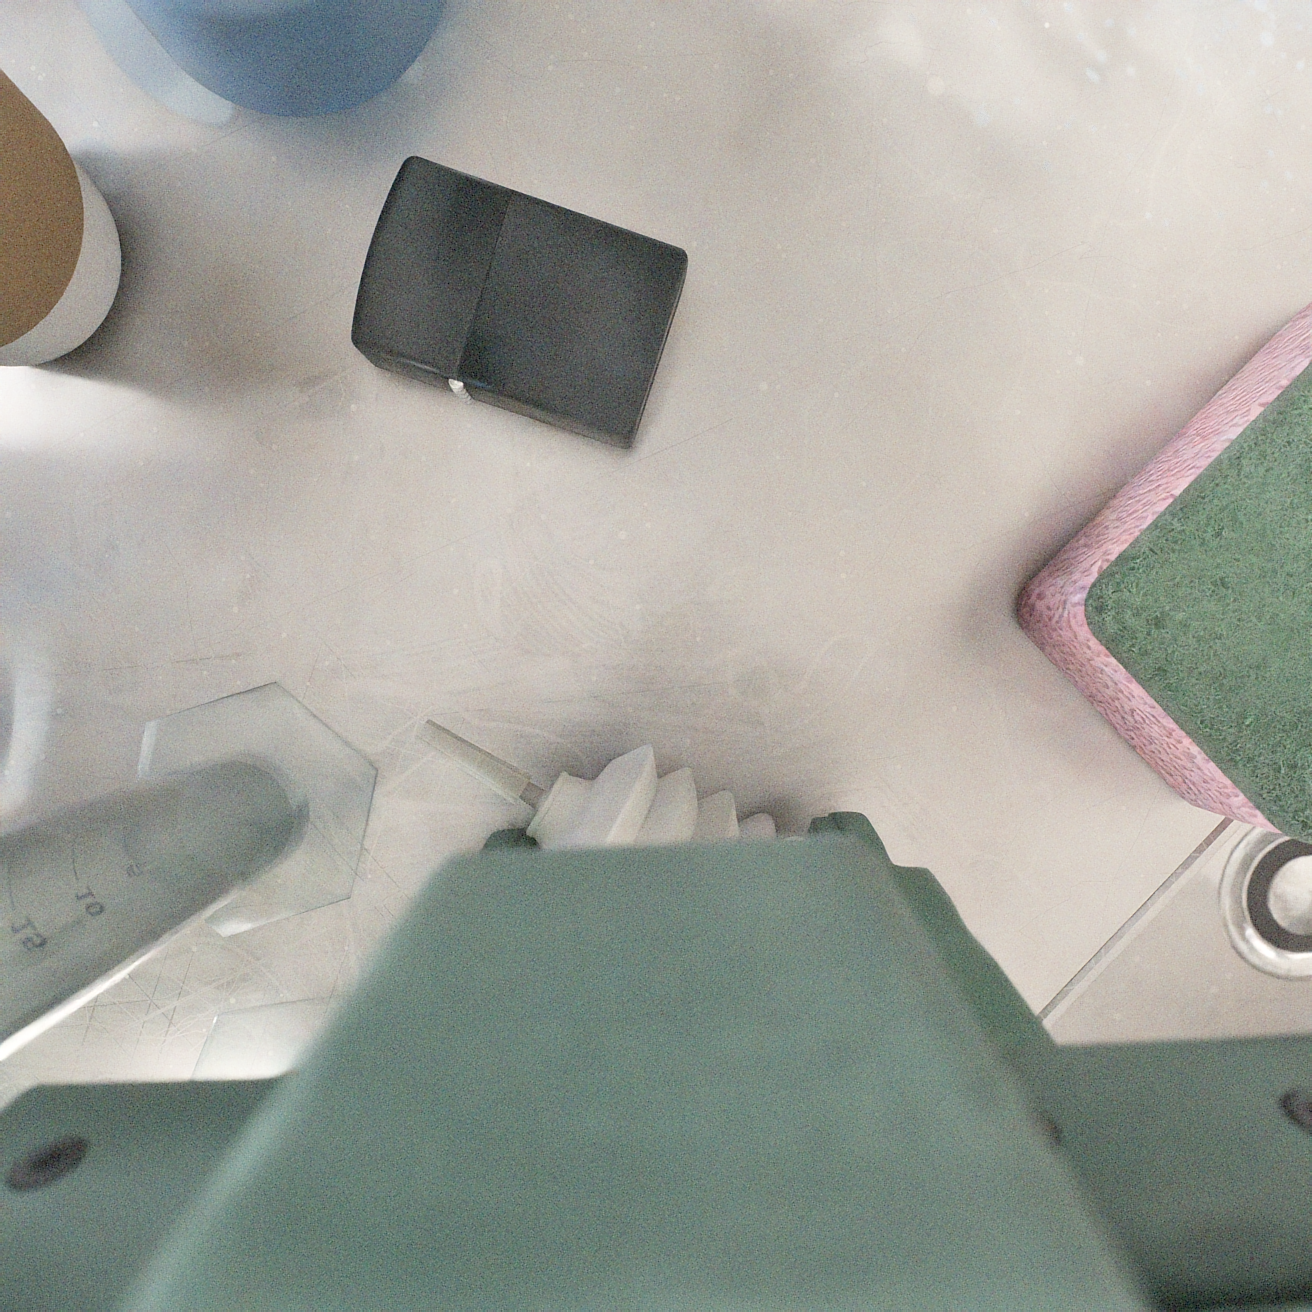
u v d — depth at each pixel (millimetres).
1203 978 372
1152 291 152
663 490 151
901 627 155
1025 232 151
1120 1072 56
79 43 143
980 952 93
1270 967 371
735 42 147
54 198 120
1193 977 372
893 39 148
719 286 149
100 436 147
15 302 121
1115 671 134
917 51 148
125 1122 57
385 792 153
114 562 149
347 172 146
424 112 146
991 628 155
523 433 150
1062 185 150
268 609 150
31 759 151
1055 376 153
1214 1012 373
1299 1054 56
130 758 151
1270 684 125
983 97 149
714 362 150
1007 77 149
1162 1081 55
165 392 147
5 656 149
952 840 158
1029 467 153
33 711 150
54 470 147
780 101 148
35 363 141
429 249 135
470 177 135
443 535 151
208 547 149
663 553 152
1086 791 158
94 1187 52
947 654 155
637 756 131
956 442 153
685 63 147
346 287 147
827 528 153
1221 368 154
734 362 150
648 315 137
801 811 156
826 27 147
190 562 149
